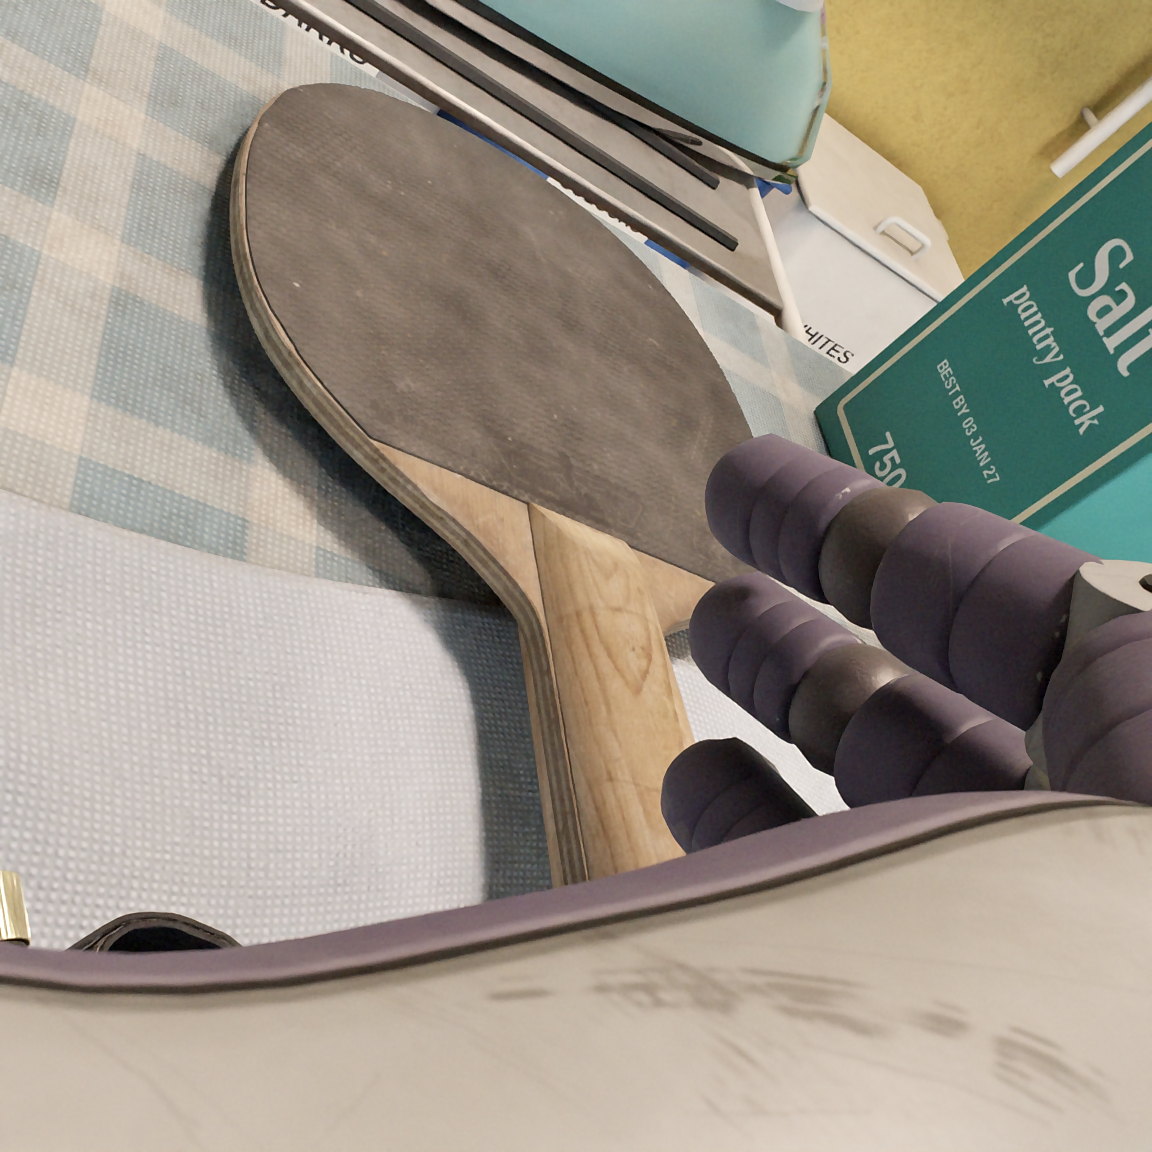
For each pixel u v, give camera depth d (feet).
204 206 0.887
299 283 0.820
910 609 0.381
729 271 1.527
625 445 0.958
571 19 1.429
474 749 0.755
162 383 0.764
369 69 4.545
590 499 0.874
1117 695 0.281
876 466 1.264
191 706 0.645
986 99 6.227
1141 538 1.111
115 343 0.757
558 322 1.021
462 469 0.800
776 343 1.407
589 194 1.417
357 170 0.972
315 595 0.741
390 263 0.911
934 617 0.374
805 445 1.304
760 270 1.594
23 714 0.575
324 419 0.771
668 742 0.689
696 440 1.041
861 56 5.984
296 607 0.726
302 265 0.836
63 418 0.700
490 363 0.909
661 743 0.686
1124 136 6.469
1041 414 1.121
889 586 0.388
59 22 0.899
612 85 1.521
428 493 0.766
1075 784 0.269
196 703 0.648
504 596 0.771
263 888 0.613
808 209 5.168
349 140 0.997
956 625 0.367
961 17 5.876
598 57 1.480
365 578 0.781
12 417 0.678
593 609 0.748
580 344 1.021
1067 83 6.199
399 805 0.694
